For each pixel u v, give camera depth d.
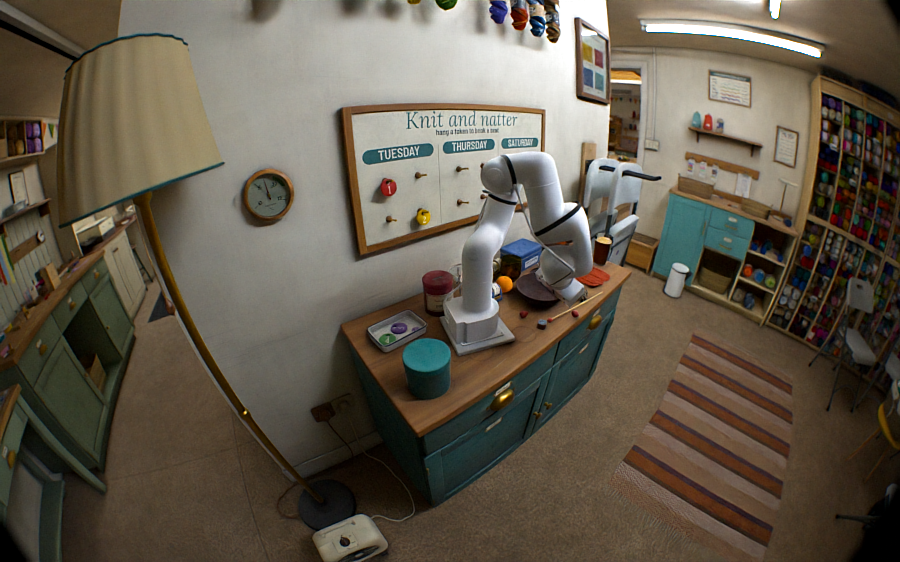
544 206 0.577
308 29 0.555
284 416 0.880
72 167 0.168
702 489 0.698
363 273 0.903
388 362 0.739
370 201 0.818
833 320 0.863
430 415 0.586
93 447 0.595
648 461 0.948
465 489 1.007
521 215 1.271
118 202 0.224
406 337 0.795
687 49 1.703
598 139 1.498
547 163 0.550
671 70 1.943
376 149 0.773
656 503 0.742
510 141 1.060
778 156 1.319
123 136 0.214
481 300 0.754
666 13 1.203
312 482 1.004
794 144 1.134
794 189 1.254
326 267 0.822
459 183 0.984
